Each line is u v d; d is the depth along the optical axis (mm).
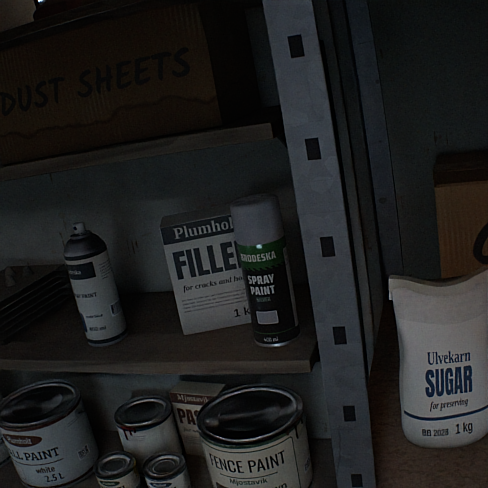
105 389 1226
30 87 763
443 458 541
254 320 807
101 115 750
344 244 448
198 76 704
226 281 872
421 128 882
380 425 617
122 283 1126
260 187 987
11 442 1042
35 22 1033
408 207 926
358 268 982
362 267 979
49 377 1264
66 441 1057
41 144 787
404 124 887
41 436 1030
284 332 798
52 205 1118
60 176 1093
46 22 1026
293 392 995
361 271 982
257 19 900
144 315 998
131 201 1065
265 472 895
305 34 407
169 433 1070
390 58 862
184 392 1076
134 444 1051
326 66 876
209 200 1021
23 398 1135
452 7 810
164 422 1059
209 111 715
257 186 988
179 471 966
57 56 740
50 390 1153
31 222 1146
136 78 722
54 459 1047
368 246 965
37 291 1043
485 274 519
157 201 1050
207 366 798
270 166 971
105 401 1237
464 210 673
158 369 824
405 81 866
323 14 869
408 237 941
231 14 790
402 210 930
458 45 826
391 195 922
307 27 405
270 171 973
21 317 995
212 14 716
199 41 691
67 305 1114
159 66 709
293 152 437
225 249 860
